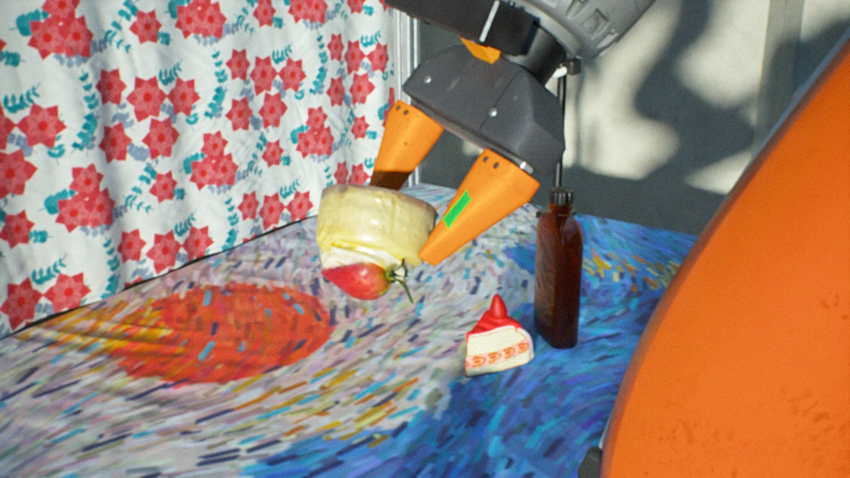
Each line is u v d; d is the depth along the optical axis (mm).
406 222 558
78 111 1271
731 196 241
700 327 223
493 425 1018
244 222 1592
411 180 1916
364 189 556
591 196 2426
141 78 1357
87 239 1325
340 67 1727
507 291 1382
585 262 1495
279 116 1622
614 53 2274
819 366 192
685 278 238
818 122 219
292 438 996
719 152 2200
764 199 223
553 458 955
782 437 194
